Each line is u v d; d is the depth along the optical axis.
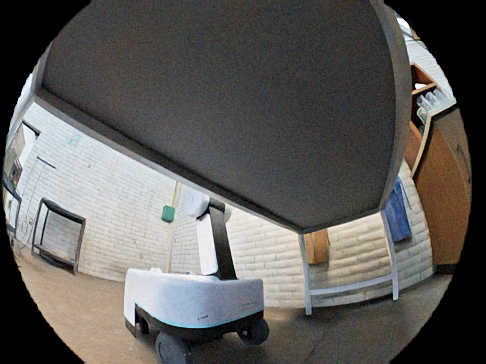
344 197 0.715
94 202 2.229
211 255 0.606
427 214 0.663
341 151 0.427
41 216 1.280
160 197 3.406
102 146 2.606
